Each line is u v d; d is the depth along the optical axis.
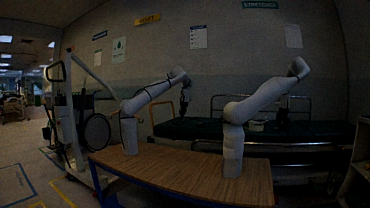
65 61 0.963
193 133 1.146
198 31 1.779
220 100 1.758
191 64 1.846
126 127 0.855
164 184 0.584
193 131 1.147
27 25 1.906
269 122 1.306
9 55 3.117
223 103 1.749
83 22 2.623
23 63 4.848
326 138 0.791
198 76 1.828
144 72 2.086
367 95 0.781
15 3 1.073
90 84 2.547
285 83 0.590
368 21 0.544
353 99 1.053
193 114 1.883
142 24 2.057
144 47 2.064
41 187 0.880
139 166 0.735
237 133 0.623
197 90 1.844
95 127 1.981
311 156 1.010
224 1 1.632
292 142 0.895
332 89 1.257
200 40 1.780
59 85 3.098
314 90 1.355
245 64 1.628
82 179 1.056
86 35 2.570
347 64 1.131
